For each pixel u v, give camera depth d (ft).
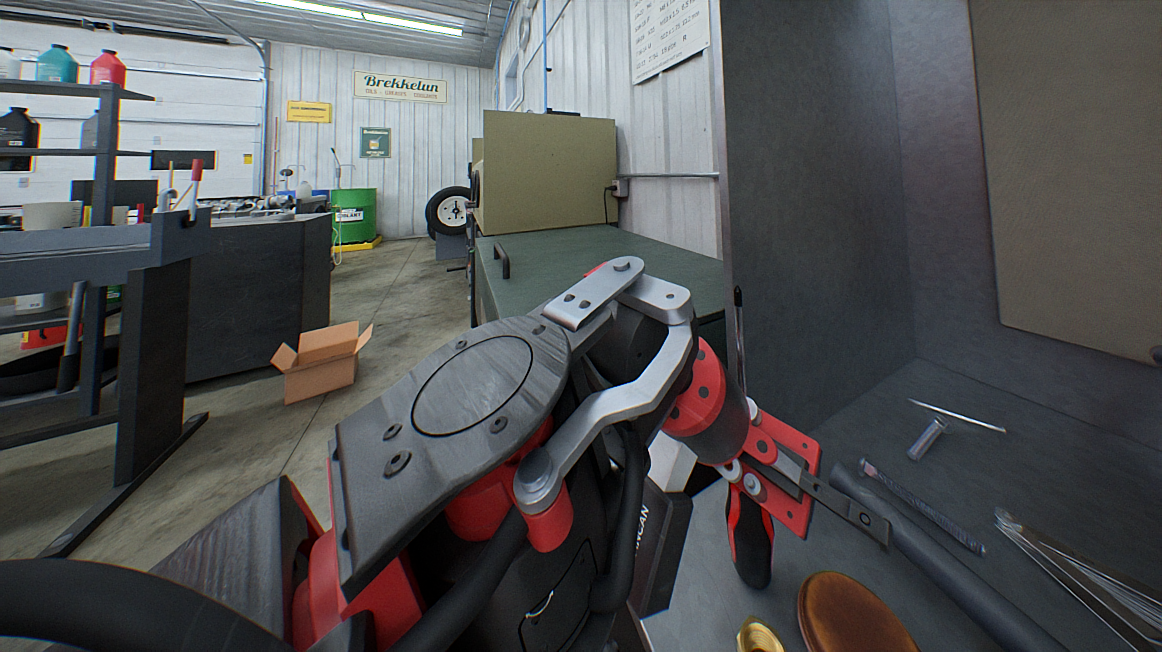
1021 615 0.564
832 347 1.216
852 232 1.340
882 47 1.589
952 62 1.441
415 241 16.892
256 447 4.010
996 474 0.952
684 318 0.423
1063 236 1.144
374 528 0.212
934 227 1.494
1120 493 0.889
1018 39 1.237
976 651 0.606
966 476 0.948
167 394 3.883
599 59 5.342
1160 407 1.014
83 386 4.510
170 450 3.906
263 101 15.163
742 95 1.066
